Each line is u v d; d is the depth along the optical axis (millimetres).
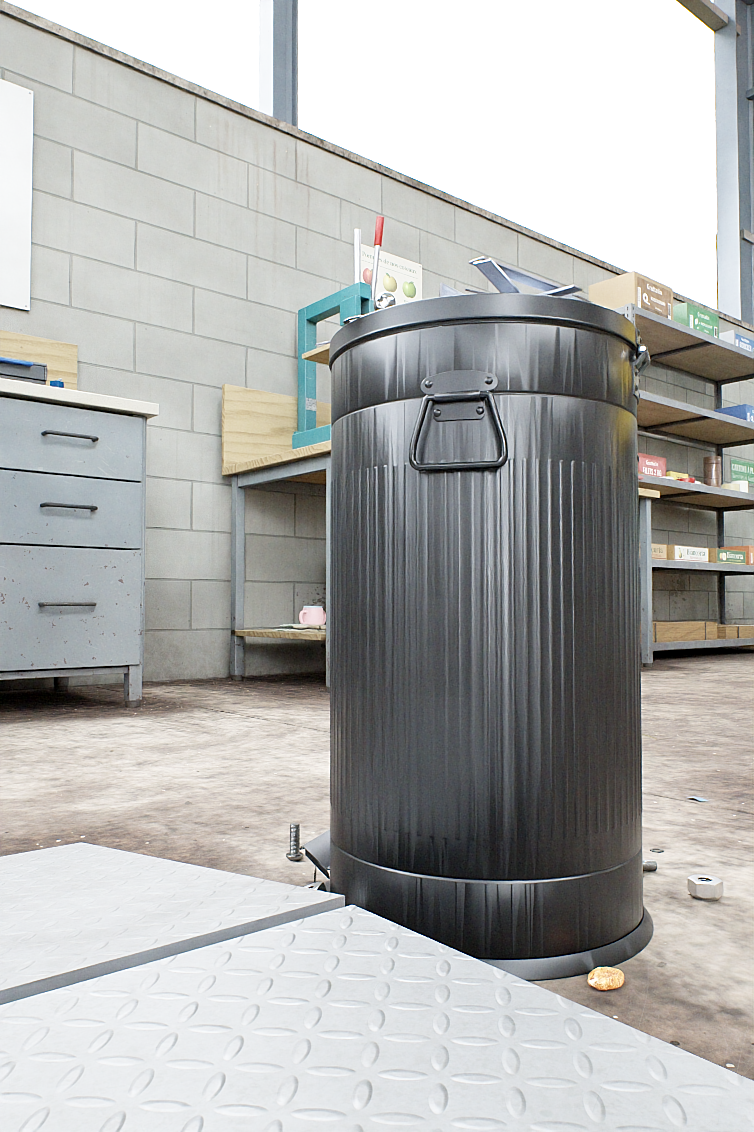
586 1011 456
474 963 517
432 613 704
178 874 787
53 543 2336
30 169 3040
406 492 719
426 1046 420
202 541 3450
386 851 719
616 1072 396
